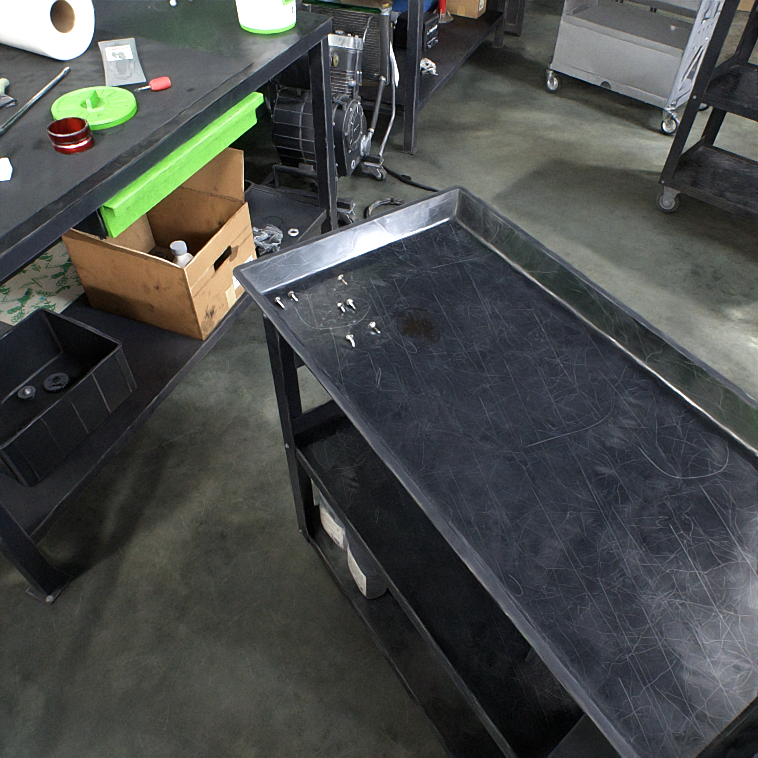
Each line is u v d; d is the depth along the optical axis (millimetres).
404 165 2967
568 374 911
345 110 2362
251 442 1900
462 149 3072
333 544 1520
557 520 755
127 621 1541
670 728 608
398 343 949
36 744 1364
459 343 950
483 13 3732
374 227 1088
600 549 730
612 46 3138
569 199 2794
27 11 1537
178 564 1640
